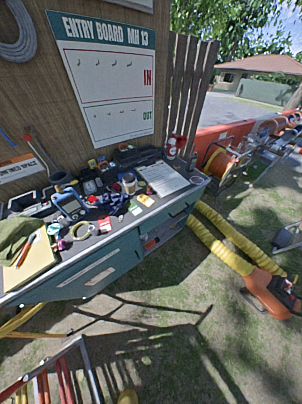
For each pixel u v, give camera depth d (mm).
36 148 491
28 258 373
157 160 811
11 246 381
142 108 650
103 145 665
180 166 780
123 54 447
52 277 391
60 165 599
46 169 570
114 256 594
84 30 349
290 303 739
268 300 819
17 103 375
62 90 422
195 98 978
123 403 585
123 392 640
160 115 753
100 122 576
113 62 447
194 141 1422
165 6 414
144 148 840
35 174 553
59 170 584
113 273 794
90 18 339
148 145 843
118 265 737
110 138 662
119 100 557
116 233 471
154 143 886
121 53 441
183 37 624
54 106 439
